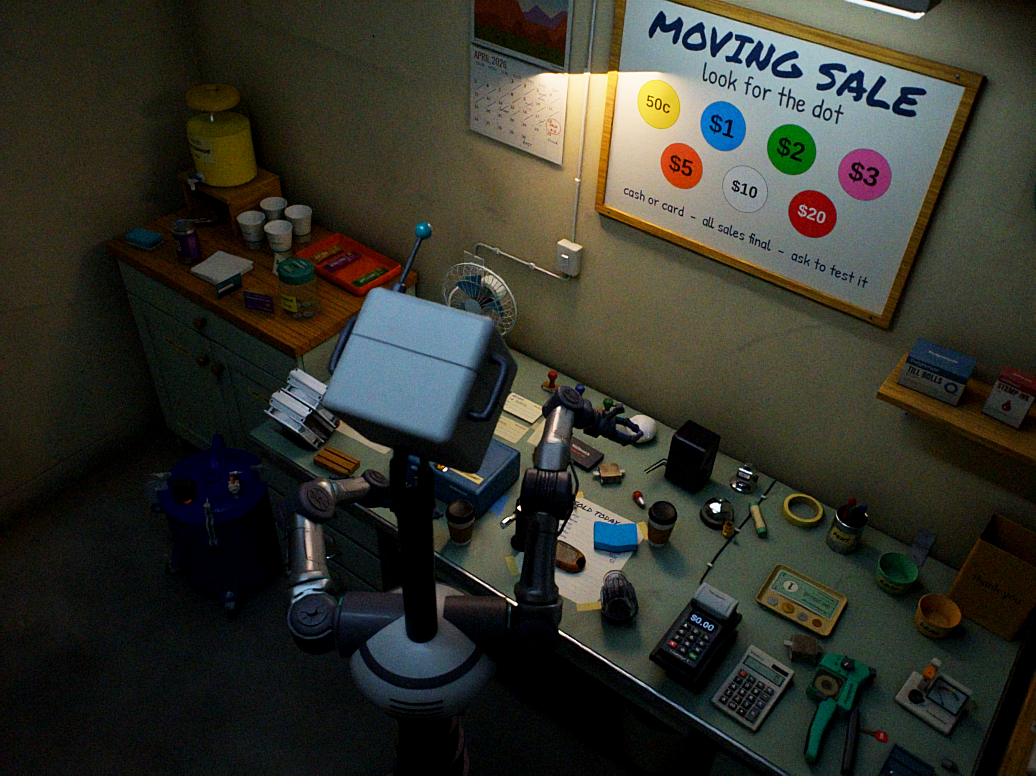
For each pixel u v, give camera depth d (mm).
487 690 2685
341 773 2469
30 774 2409
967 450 1993
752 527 2214
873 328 1968
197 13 2714
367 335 1156
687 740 2385
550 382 2514
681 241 2118
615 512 2219
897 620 2038
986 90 1595
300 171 2828
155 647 2714
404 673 1483
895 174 1756
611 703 2682
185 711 2570
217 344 2708
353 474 2252
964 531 2110
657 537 2112
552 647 1557
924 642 1999
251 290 2622
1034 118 1575
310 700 2622
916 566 2087
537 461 1586
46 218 2660
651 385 2442
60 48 2483
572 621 1976
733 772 1873
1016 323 1782
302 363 2516
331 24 2421
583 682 2727
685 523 2209
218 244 2786
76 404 3025
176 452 3309
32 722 2515
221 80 2816
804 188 1880
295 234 2802
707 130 1938
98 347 2999
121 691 2602
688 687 1876
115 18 2572
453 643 1514
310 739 2535
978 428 1777
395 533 2142
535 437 2394
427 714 1496
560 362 2602
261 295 2522
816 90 1758
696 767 2553
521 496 1546
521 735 2587
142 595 2846
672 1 1831
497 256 2522
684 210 2078
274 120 2770
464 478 2147
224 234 2829
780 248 1986
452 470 2164
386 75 2403
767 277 2035
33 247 2666
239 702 2602
